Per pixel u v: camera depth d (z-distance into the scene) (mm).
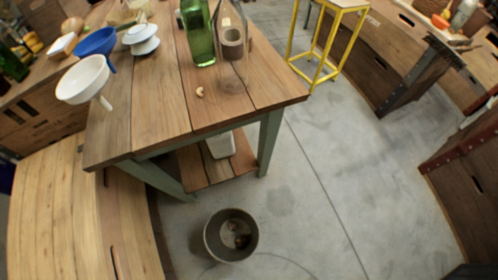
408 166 1177
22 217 399
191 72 466
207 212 1012
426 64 844
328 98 1491
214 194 1070
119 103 410
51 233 400
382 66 1316
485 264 546
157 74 464
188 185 873
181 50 521
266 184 1112
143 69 477
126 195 709
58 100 484
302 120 1364
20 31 1127
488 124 602
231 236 936
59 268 346
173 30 594
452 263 759
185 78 454
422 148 1262
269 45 537
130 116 391
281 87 443
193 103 411
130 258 538
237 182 1114
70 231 420
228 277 829
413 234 914
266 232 965
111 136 360
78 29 498
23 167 509
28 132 485
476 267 587
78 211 460
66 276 339
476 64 1197
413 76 966
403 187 1092
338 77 1640
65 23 456
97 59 304
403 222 963
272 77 460
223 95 424
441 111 1511
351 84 1601
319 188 1102
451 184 886
